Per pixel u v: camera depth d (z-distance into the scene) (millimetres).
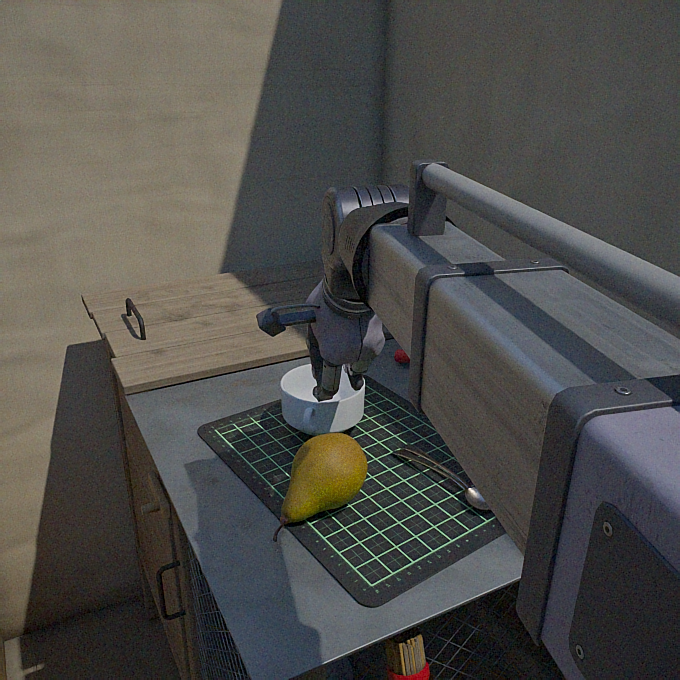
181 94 1235
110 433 1427
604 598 183
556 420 198
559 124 1011
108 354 1277
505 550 644
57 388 1335
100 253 1275
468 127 1201
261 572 614
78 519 1469
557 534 206
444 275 322
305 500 654
